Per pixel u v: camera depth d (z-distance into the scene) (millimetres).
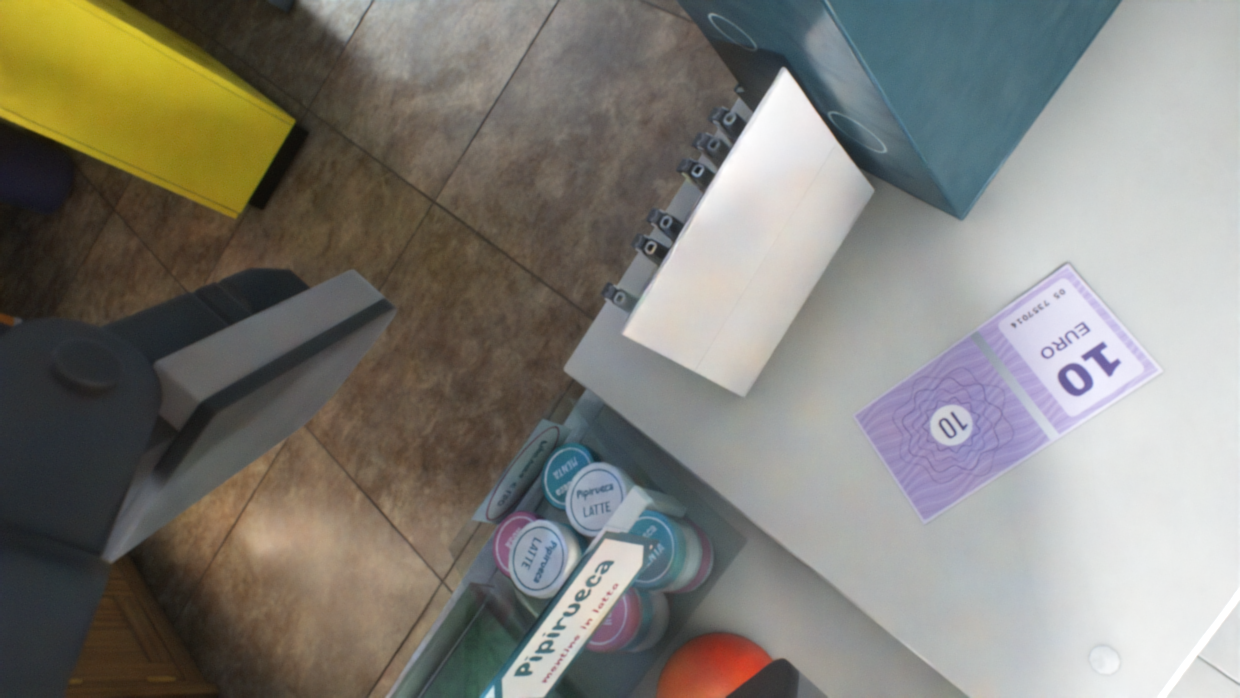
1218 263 429
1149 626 410
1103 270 454
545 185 2094
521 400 1984
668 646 562
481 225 2167
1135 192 455
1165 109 456
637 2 2082
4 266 3338
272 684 2163
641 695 564
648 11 2059
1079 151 473
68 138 2185
